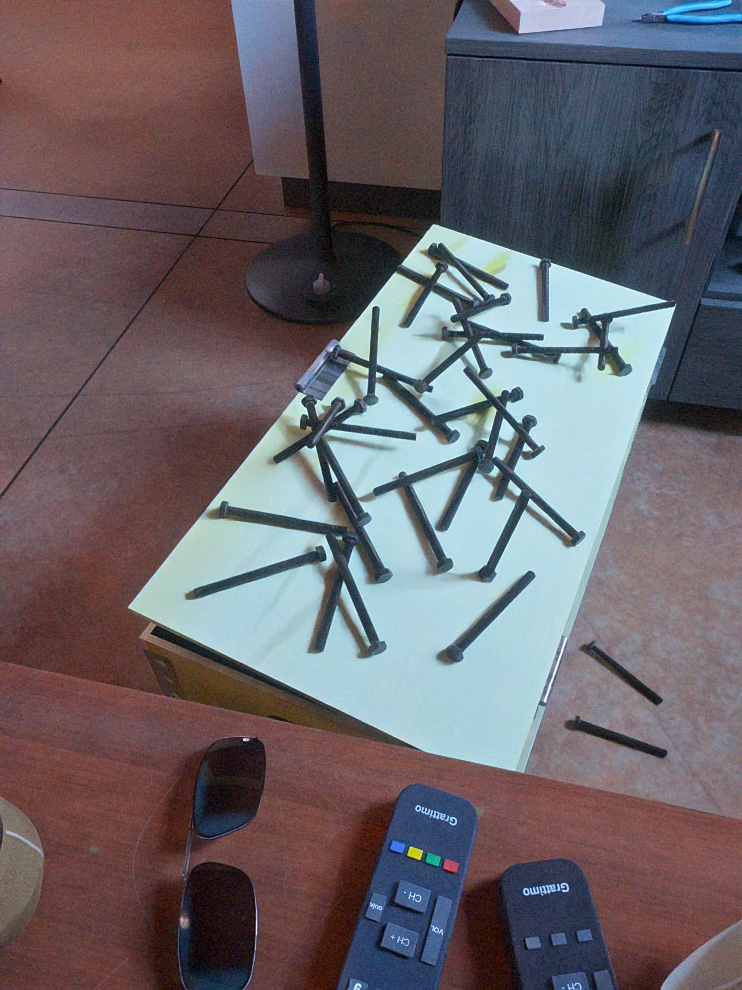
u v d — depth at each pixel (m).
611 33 0.887
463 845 0.398
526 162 0.974
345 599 0.597
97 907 0.400
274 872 0.409
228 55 2.427
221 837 0.422
